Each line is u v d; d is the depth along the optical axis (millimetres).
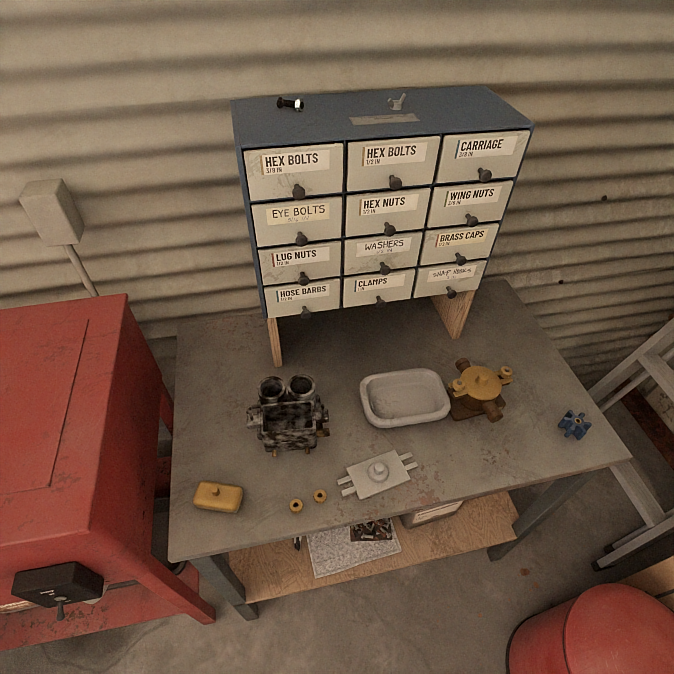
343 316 1010
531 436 803
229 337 960
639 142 930
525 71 772
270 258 684
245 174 637
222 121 737
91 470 608
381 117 618
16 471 601
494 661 1171
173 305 1012
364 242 700
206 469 750
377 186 629
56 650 1167
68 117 672
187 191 820
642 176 1026
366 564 1108
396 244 717
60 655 1160
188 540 669
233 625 1222
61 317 813
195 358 918
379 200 647
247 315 1008
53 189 693
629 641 845
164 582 846
